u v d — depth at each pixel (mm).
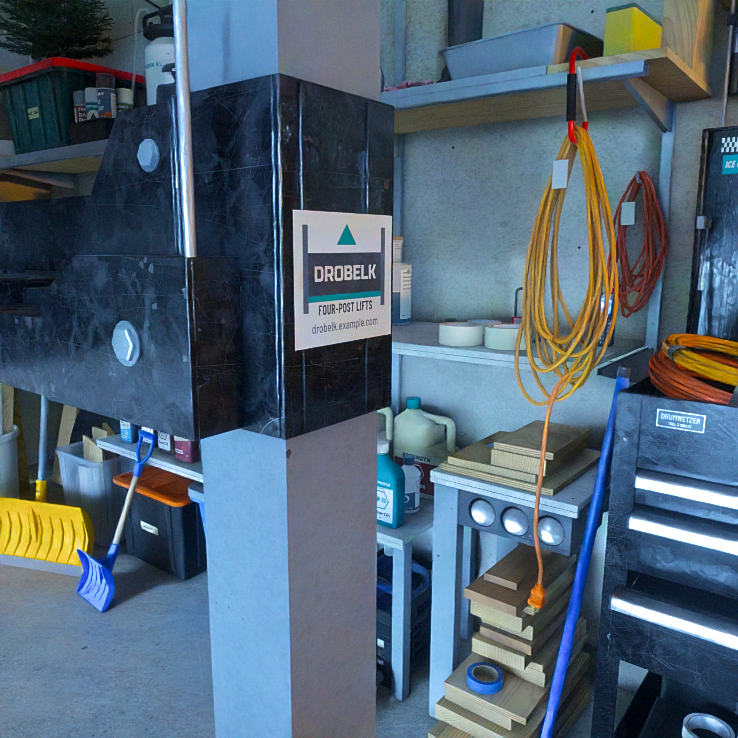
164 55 2384
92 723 1779
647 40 1358
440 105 1662
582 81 1344
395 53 2063
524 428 1725
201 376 497
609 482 1623
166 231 564
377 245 570
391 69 2103
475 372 2077
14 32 2824
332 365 546
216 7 503
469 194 2000
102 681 1952
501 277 1976
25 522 2714
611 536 1191
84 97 2475
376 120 550
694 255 1499
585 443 1731
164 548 2568
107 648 2112
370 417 614
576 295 1845
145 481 2669
